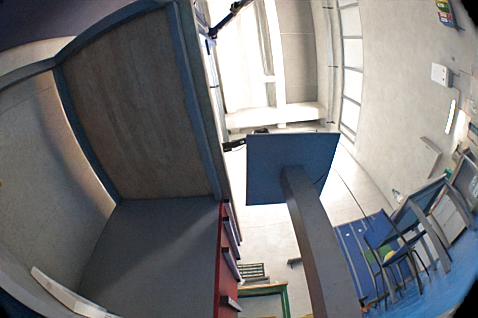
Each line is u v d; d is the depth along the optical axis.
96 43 0.444
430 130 1.699
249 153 0.725
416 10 0.882
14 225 0.219
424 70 1.472
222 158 0.736
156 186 0.833
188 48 0.497
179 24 0.426
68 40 0.517
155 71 0.535
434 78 1.168
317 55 6.040
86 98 0.566
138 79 0.546
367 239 1.071
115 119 0.630
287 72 6.627
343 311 0.230
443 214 1.045
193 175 0.788
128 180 0.817
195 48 0.498
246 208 4.185
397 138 2.793
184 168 0.767
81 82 0.524
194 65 0.531
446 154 1.298
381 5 1.745
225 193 0.851
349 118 5.073
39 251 0.304
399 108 2.553
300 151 0.719
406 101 2.270
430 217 1.346
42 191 0.423
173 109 0.617
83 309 0.151
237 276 0.823
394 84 2.517
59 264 0.384
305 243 0.461
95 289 0.406
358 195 3.691
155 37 0.467
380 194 3.461
